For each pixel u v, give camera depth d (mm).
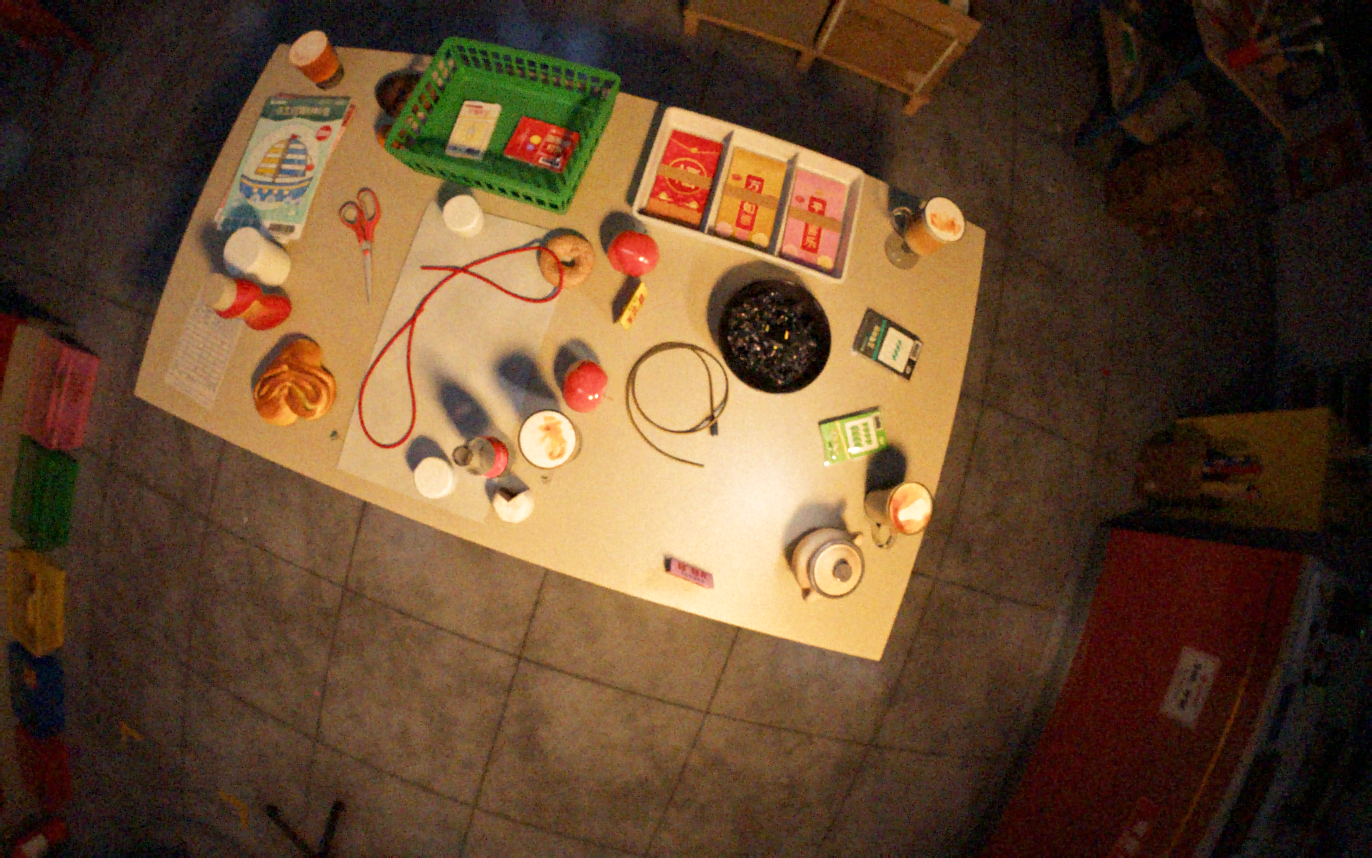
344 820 1549
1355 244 1054
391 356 852
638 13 1675
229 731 1560
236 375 853
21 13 1122
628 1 1677
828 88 1664
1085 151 1667
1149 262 1649
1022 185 1655
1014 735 1568
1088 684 1373
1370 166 907
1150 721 1055
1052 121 1671
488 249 860
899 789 1561
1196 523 1382
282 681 1572
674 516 846
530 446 699
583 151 768
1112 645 1335
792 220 858
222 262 862
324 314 858
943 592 1592
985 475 1609
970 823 1552
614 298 860
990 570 1595
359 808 1552
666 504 847
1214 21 877
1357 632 566
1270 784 624
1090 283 1641
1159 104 1280
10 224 1647
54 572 1575
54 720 1530
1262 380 1632
